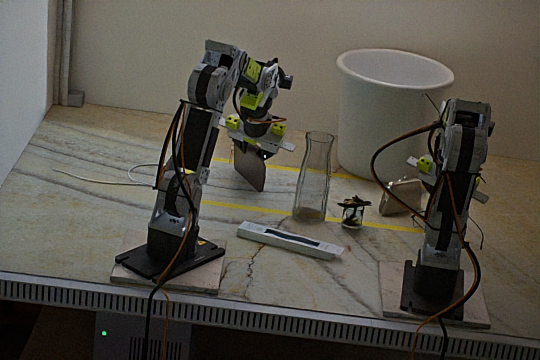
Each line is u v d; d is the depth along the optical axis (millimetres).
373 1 3094
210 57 2453
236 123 2765
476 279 2535
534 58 3133
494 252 2691
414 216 2743
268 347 3346
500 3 3079
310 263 2537
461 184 2312
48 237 2506
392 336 2338
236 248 2561
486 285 2539
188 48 3171
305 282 2456
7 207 2612
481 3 3082
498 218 2866
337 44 3146
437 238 2387
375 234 2705
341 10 3108
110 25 3157
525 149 3236
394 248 2650
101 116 3174
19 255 2419
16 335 3679
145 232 2555
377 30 3125
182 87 3216
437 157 2569
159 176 2384
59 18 3115
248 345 3344
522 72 3150
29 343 3223
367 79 2853
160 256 2421
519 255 2692
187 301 2334
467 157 2215
